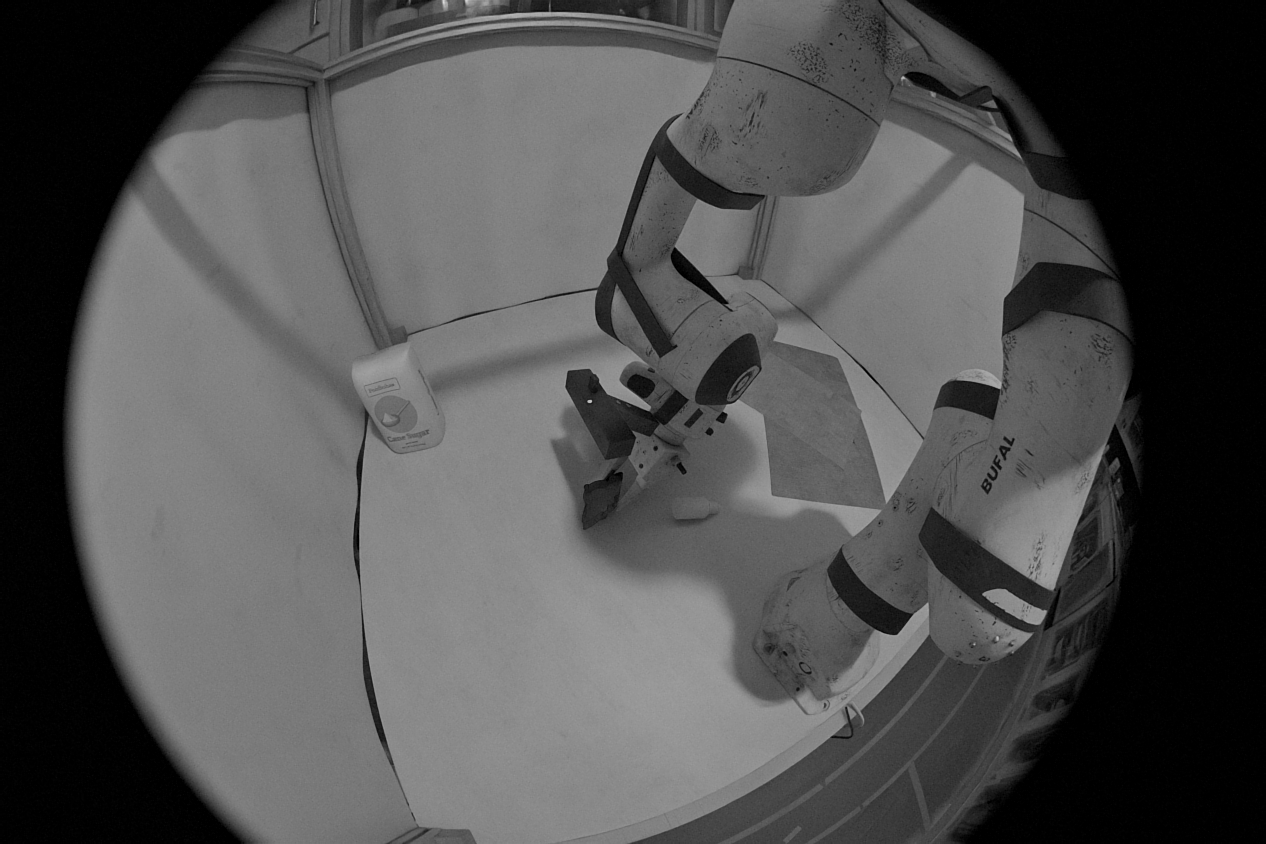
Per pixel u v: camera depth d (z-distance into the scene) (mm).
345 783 150
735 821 628
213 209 134
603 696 346
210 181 108
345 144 390
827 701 304
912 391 615
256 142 163
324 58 218
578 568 456
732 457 574
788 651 333
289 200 310
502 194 644
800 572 391
